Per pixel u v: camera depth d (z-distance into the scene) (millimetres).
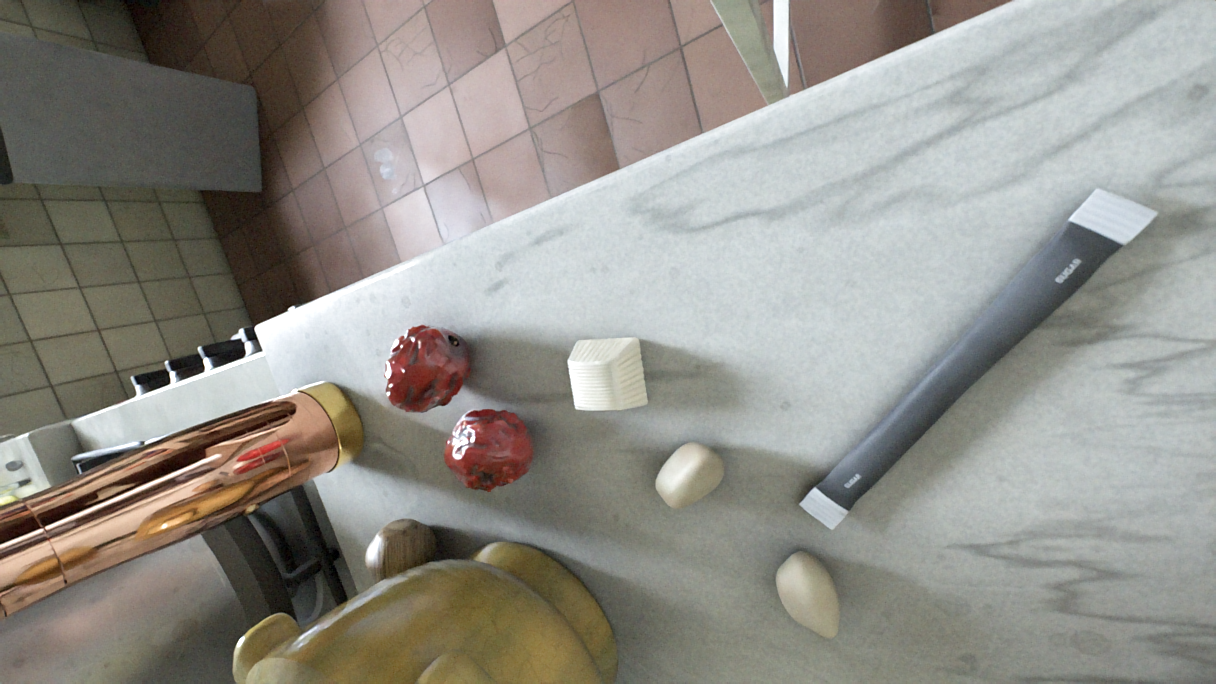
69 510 163
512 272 183
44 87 1139
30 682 218
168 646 257
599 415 181
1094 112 101
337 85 1381
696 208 145
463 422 189
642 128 1007
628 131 1022
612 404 157
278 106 1522
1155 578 116
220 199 1808
